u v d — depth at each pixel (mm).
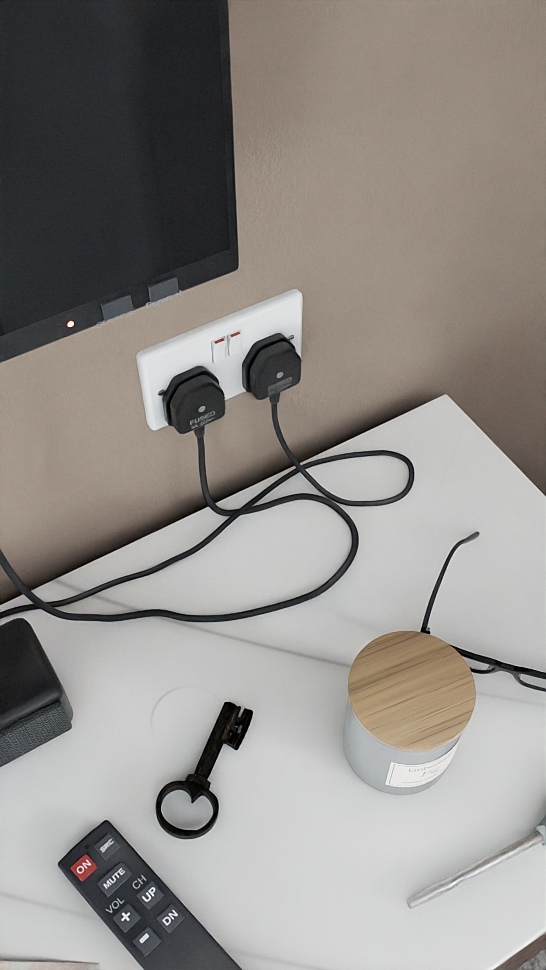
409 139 701
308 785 697
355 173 696
